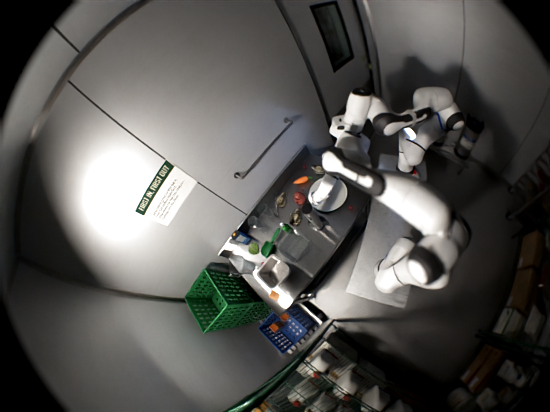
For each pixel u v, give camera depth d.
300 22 0.635
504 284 0.681
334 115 1.376
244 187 1.060
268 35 0.581
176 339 0.718
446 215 0.255
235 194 1.035
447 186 1.440
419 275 0.286
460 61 0.576
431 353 0.873
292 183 1.249
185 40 0.374
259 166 1.061
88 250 0.435
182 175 0.724
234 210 1.092
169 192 0.710
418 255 0.294
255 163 0.938
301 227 1.081
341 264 1.682
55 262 0.253
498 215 0.971
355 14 0.775
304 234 1.054
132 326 0.539
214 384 0.580
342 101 1.348
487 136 0.893
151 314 0.732
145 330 0.593
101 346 0.274
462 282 1.021
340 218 1.000
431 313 1.073
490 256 0.914
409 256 0.324
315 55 0.873
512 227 0.800
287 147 1.147
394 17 0.664
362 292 0.881
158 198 0.677
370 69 1.350
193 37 0.385
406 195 0.329
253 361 0.970
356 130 0.591
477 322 0.733
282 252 1.064
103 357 0.238
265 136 0.970
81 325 0.248
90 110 0.256
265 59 0.671
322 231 1.014
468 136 0.982
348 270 1.627
